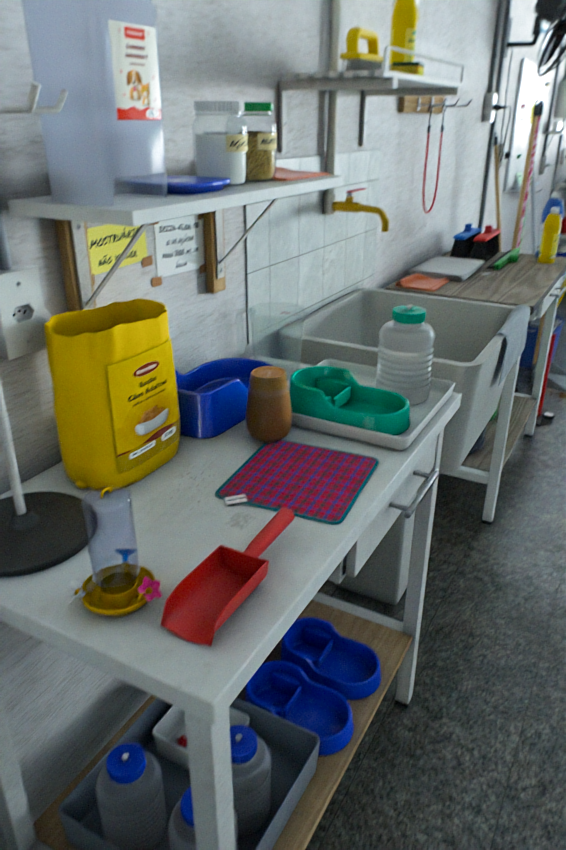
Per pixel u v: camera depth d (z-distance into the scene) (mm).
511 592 2088
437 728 1621
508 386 2204
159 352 987
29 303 930
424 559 1476
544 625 1952
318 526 904
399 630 1595
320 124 1649
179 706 658
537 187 4665
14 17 857
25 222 938
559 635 1915
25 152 914
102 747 1379
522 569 2194
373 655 1466
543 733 1609
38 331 955
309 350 1614
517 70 3388
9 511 902
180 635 709
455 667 1801
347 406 1258
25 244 946
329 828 1391
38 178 942
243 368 1390
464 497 2610
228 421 1176
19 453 1017
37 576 802
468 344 1973
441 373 1470
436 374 1477
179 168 1209
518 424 2765
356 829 1389
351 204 1709
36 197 913
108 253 1093
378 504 979
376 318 2090
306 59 1524
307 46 1516
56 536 852
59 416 958
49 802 1262
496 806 1438
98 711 1340
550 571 2186
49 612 744
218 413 1147
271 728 1277
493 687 1738
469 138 2865
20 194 921
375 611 2004
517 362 2160
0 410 799
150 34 814
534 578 2152
